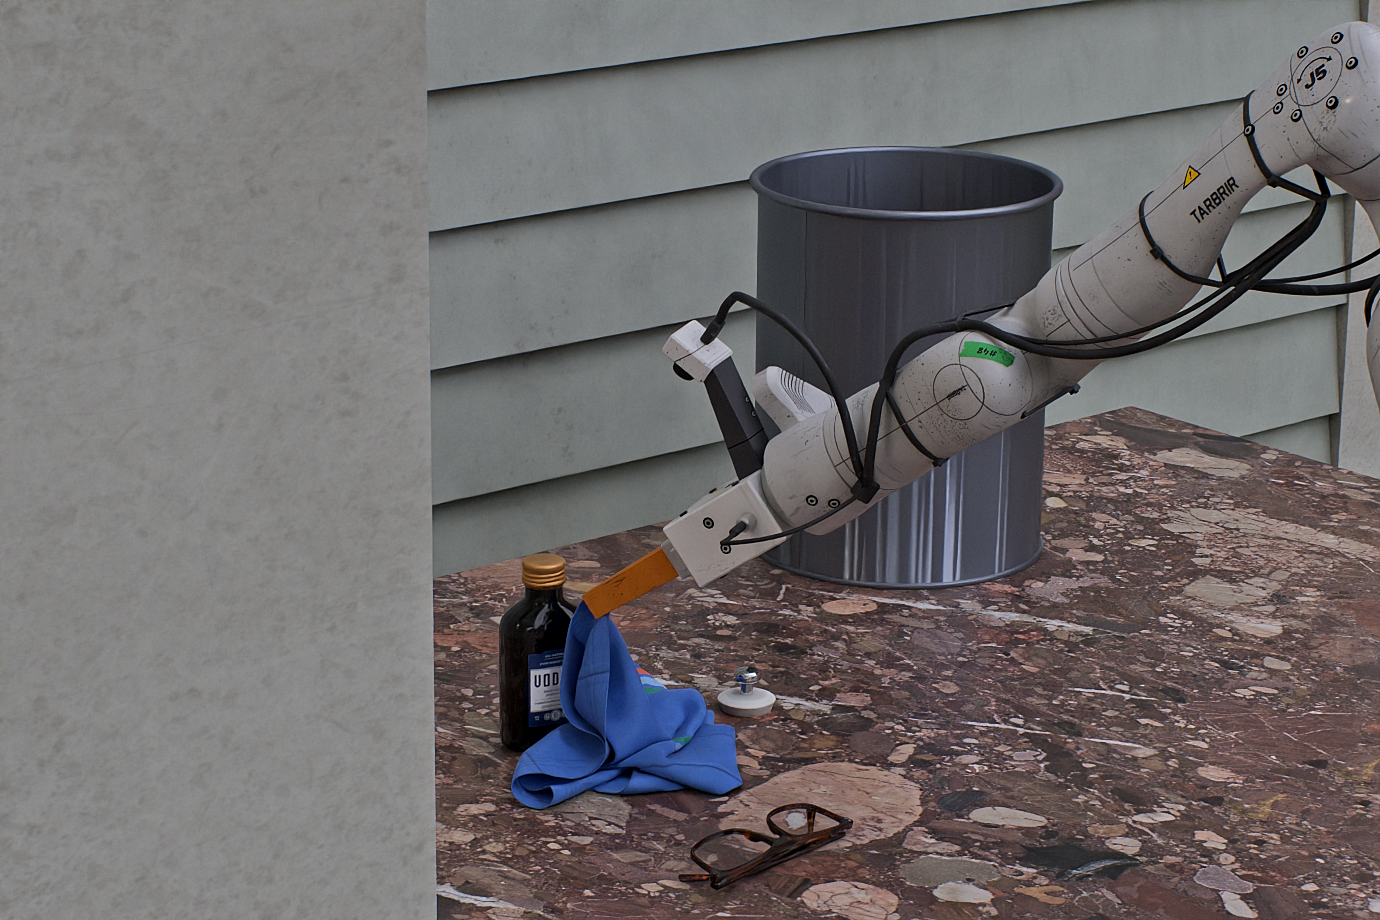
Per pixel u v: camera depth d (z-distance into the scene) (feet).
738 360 11.044
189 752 2.357
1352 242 12.712
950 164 10.001
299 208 2.310
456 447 10.413
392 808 2.478
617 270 10.644
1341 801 8.147
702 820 8.005
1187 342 12.365
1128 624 9.297
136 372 2.261
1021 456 9.610
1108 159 11.878
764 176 9.752
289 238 2.310
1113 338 7.296
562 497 10.742
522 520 10.658
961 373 7.443
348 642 2.419
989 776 8.274
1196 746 8.468
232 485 2.328
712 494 8.049
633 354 10.784
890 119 11.185
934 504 9.494
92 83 2.192
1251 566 9.763
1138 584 9.608
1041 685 8.855
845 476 7.721
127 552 2.289
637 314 10.710
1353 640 9.195
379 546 2.416
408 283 2.379
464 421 10.421
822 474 7.740
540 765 8.139
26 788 2.283
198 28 2.230
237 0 2.243
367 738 2.449
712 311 10.890
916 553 9.528
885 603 9.439
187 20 2.223
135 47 2.205
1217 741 8.501
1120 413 11.203
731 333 11.014
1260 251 12.469
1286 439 12.819
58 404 2.231
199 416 2.299
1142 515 10.195
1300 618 9.355
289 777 2.414
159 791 2.349
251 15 2.252
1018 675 8.922
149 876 2.361
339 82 2.306
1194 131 12.120
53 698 2.280
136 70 2.209
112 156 2.213
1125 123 11.909
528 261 10.436
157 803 2.351
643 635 9.181
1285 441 12.817
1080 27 11.657
